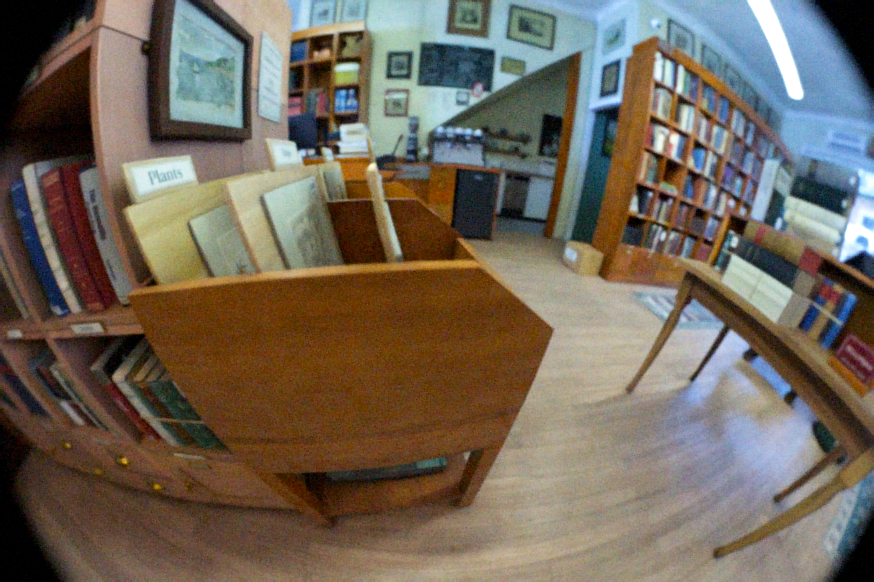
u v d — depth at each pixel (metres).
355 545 0.554
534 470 0.825
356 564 0.502
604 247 2.489
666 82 1.358
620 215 2.187
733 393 1.075
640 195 2.080
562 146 2.992
